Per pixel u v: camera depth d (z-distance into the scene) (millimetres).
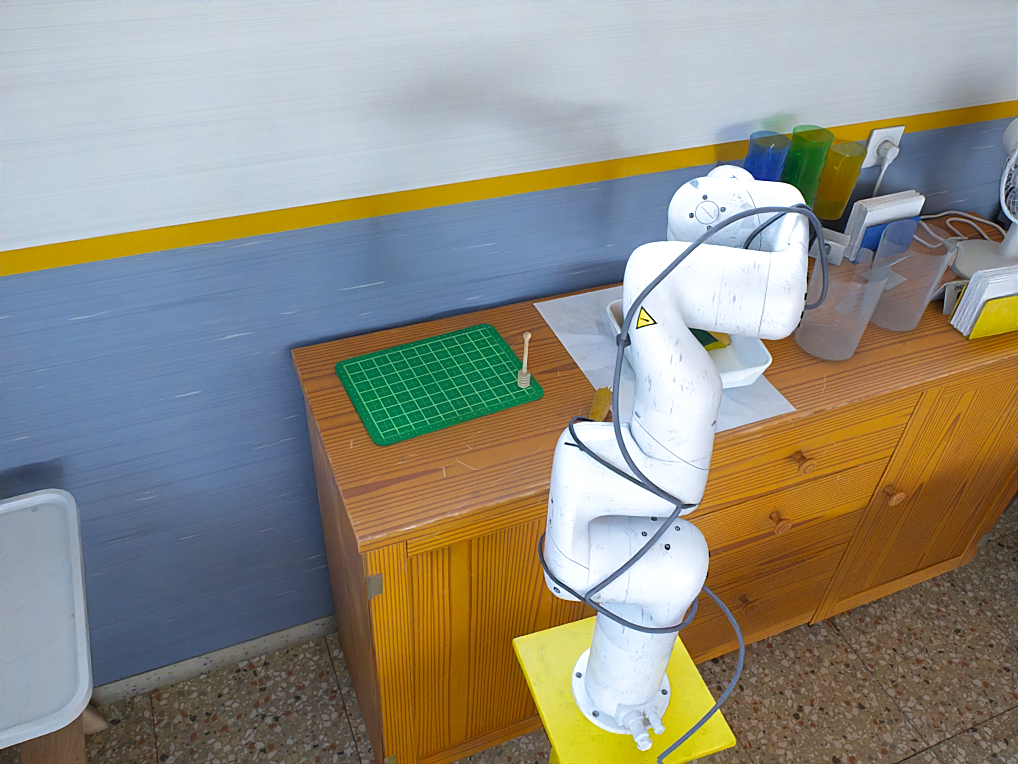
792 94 1592
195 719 1891
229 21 1134
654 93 1471
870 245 1767
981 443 1815
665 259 822
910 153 1821
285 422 1607
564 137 1455
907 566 2085
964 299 1591
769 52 1512
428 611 1391
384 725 1550
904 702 2011
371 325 1544
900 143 1790
